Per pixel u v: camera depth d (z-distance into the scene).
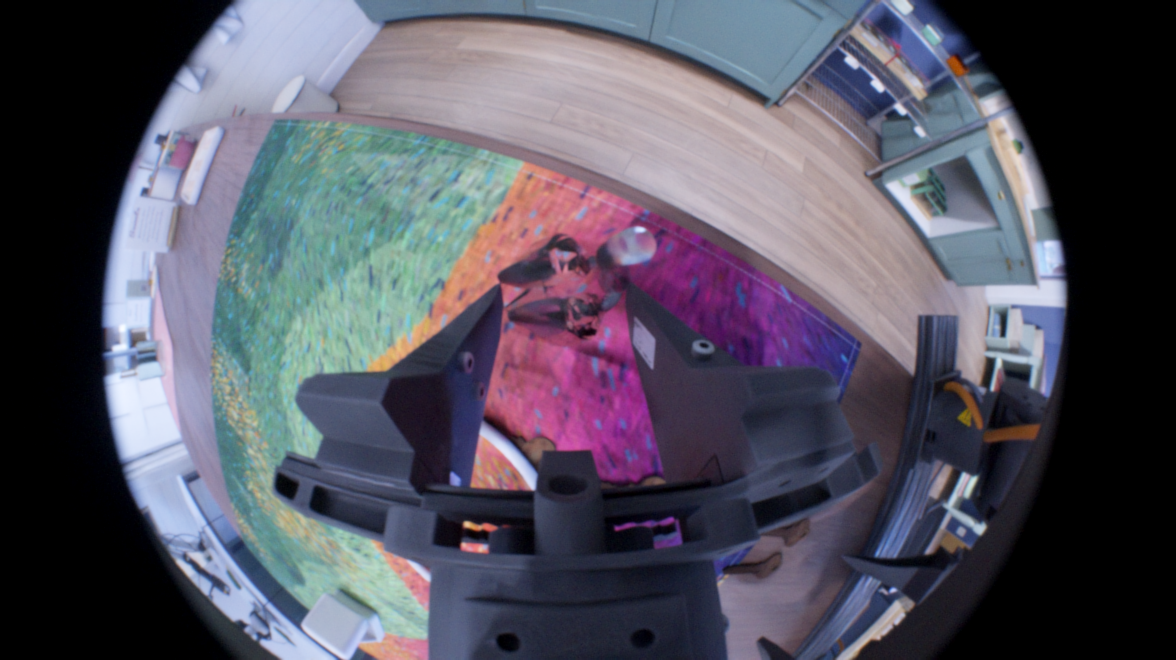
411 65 1.002
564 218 0.142
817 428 0.052
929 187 0.722
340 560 0.162
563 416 0.148
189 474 0.492
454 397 0.081
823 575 0.155
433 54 0.997
